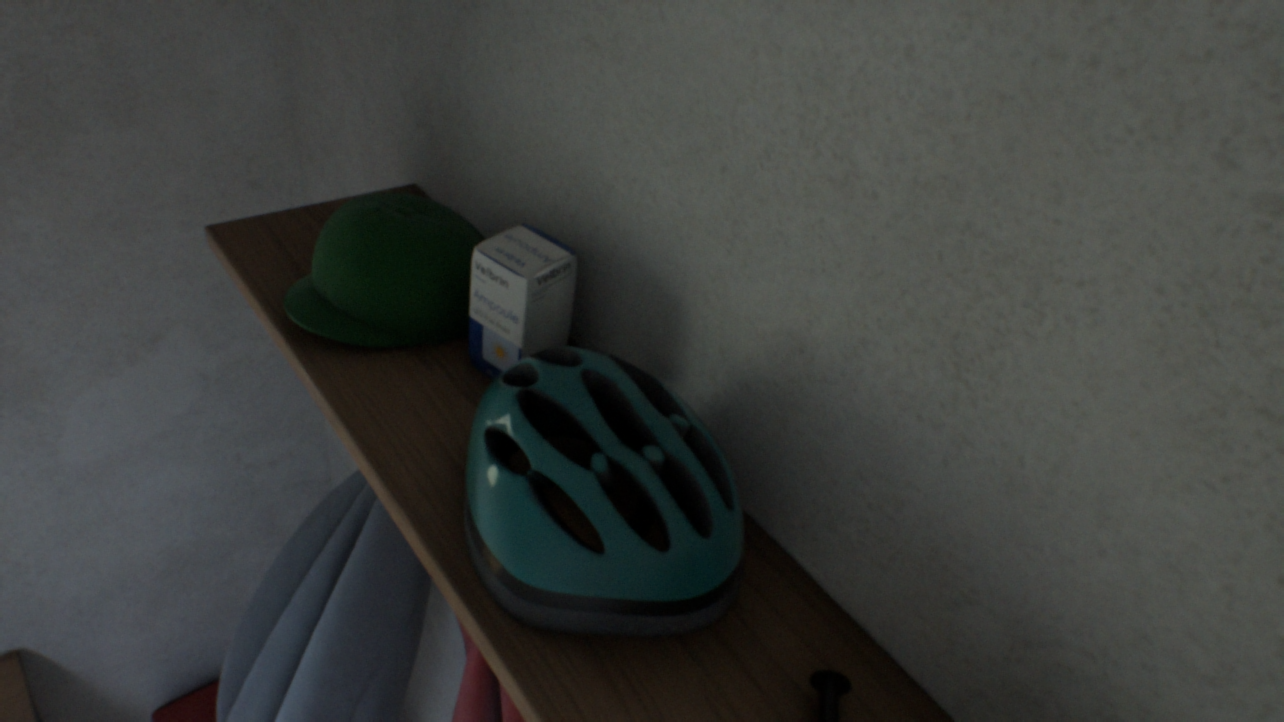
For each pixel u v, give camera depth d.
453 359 0.777
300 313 0.765
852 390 0.561
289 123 1.265
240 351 1.431
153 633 1.672
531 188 0.804
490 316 0.723
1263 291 0.369
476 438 0.608
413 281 0.754
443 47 0.858
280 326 0.783
